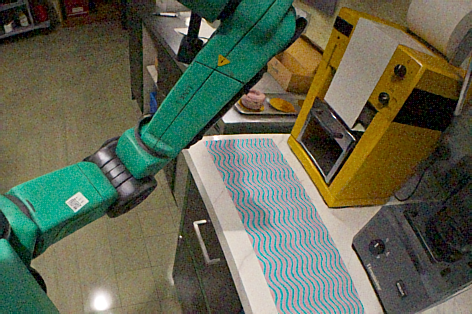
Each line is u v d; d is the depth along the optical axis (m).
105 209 0.385
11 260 0.171
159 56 1.093
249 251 0.583
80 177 0.323
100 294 1.567
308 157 0.637
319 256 0.576
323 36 0.685
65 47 2.762
